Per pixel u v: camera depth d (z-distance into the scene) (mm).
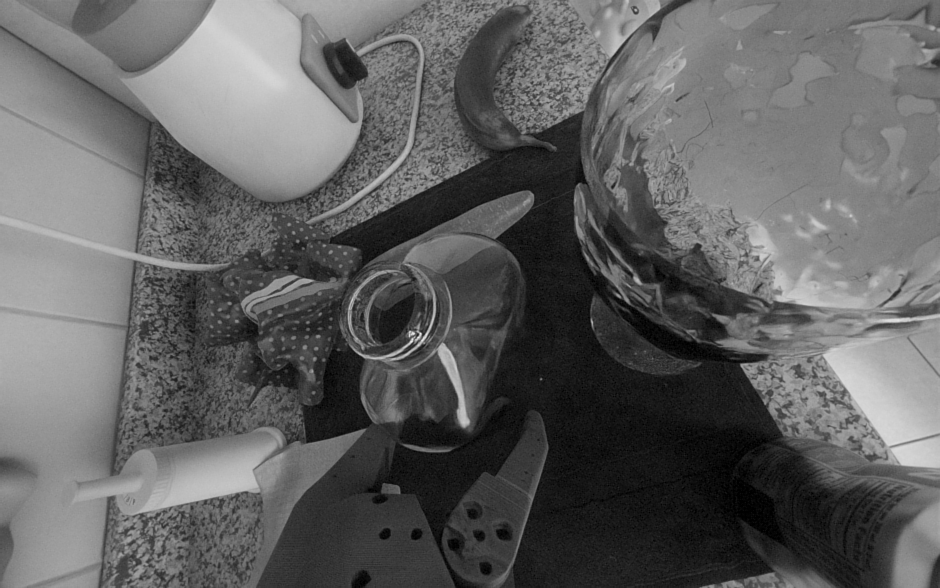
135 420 288
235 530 278
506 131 277
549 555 200
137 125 416
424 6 396
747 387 192
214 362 341
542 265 253
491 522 92
